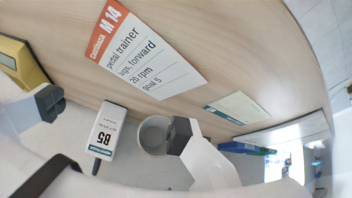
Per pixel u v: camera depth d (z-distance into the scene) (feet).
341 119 3.594
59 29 0.352
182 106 0.795
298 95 0.470
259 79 0.455
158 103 0.813
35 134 0.857
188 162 0.198
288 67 0.357
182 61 0.445
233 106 0.678
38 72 0.579
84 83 0.737
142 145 0.957
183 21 0.317
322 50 1.940
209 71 0.480
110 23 0.332
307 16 1.509
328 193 2.762
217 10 0.269
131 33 0.363
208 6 0.265
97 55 0.471
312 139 0.968
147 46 0.406
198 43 0.376
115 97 0.847
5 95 0.731
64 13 0.291
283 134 0.886
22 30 0.317
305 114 0.601
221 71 0.467
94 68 0.574
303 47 0.265
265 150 1.566
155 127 1.279
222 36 0.335
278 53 0.325
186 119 0.227
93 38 0.389
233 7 0.250
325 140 4.386
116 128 0.864
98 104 1.056
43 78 0.655
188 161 0.198
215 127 1.060
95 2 0.272
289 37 0.262
